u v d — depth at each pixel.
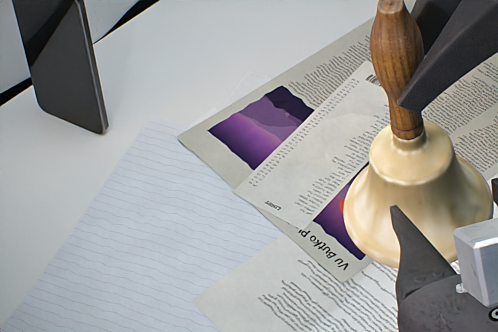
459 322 0.534
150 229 1.083
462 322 0.533
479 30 0.597
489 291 0.478
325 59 1.211
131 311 1.027
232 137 1.148
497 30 0.596
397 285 0.578
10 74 1.204
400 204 0.697
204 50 1.231
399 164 0.686
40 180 1.132
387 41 0.622
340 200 1.091
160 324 1.019
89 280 1.053
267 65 1.211
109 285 1.047
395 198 0.695
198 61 1.221
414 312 0.549
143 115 1.177
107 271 1.058
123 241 1.078
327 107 1.167
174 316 1.023
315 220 1.078
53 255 1.074
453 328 0.534
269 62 1.214
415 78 0.631
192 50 1.232
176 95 1.192
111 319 1.022
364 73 1.194
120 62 1.227
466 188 0.713
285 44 1.229
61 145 1.159
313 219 1.079
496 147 1.122
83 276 1.057
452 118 1.149
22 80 1.217
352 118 1.156
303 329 1.007
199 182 1.113
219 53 1.226
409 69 0.633
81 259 1.069
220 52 1.227
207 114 1.173
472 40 0.604
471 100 1.163
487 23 0.592
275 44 1.230
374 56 0.633
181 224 1.084
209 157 1.132
